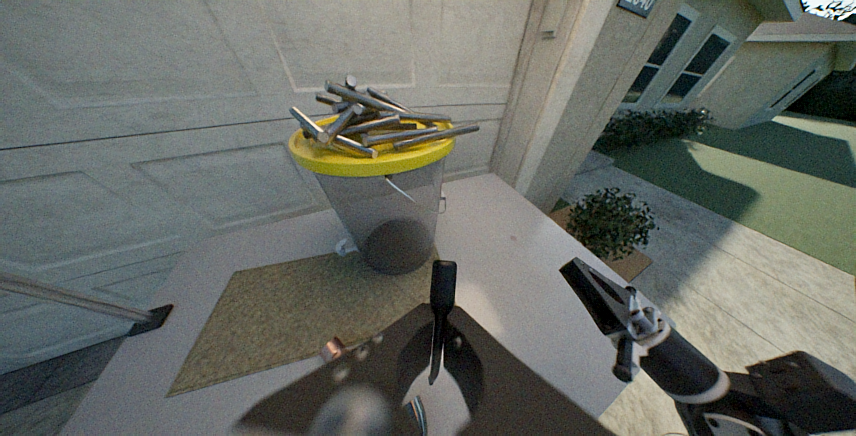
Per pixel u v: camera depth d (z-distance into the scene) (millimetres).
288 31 516
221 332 391
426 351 85
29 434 667
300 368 358
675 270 1437
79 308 306
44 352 805
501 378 53
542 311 465
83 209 559
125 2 374
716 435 135
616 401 842
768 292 1302
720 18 3194
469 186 895
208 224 773
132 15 388
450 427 306
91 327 831
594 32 690
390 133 272
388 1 563
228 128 599
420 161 259
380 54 650
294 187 838
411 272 535
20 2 323
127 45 410
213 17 443
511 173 1198
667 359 154
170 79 475
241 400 316
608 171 2815
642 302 486
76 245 609
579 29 656
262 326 407
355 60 631
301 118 251
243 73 536
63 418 707
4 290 243
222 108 561
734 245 1685
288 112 646
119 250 681
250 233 620
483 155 1230
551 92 821
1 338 687
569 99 926
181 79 485
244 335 390
